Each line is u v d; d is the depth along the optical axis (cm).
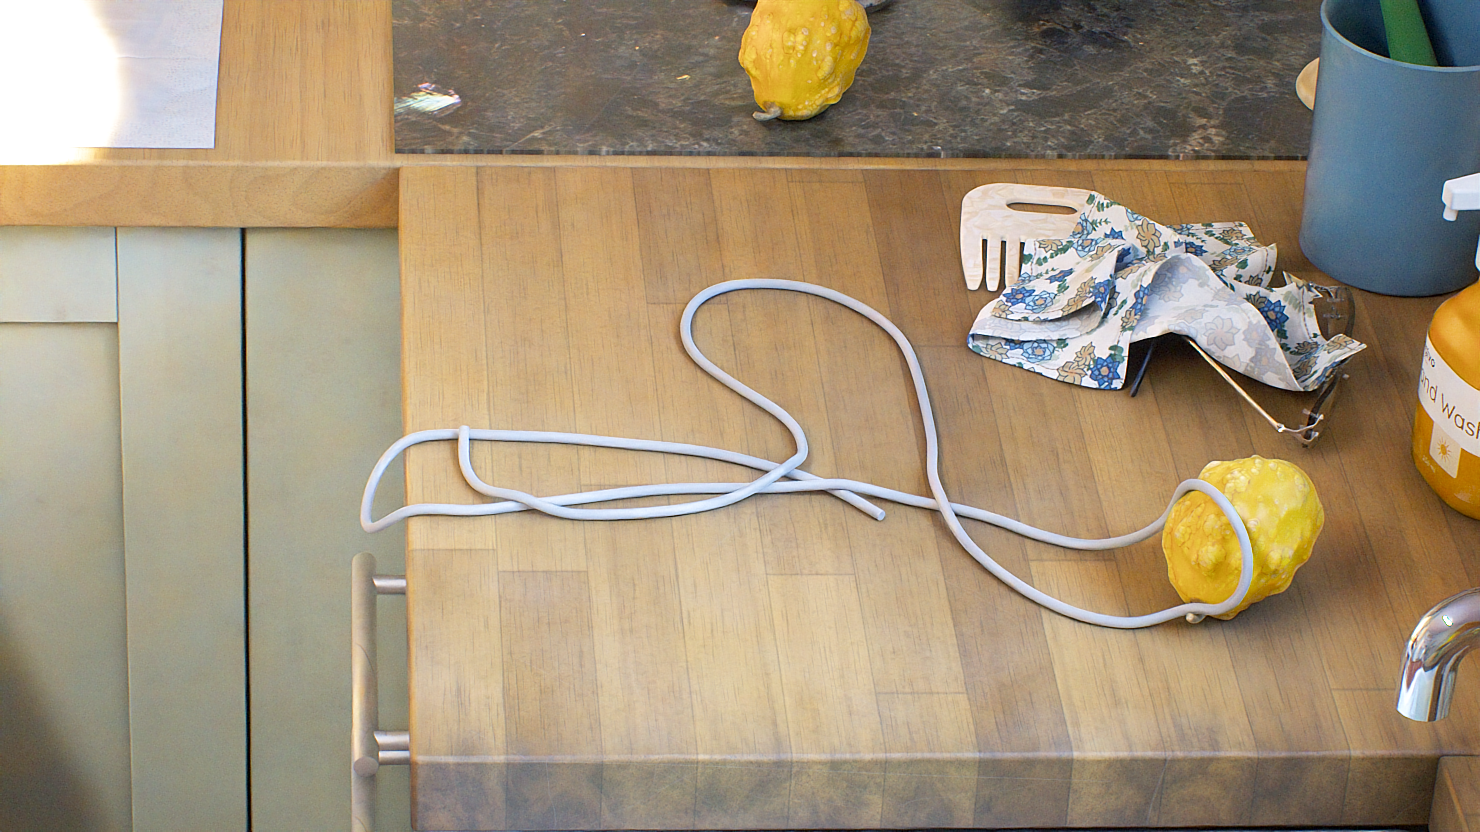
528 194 226.9
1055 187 229.7
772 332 216.7
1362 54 216.4
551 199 226.6
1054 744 189.2
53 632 245.9
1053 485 206.4
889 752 188.1
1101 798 189.9
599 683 191.1
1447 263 221.8
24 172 227.4
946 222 226.8
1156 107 238.0
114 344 236.4
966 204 227.7
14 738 249.6
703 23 243.4
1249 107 238.6
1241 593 194.1
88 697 248.5
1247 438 210.8
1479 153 218.9
